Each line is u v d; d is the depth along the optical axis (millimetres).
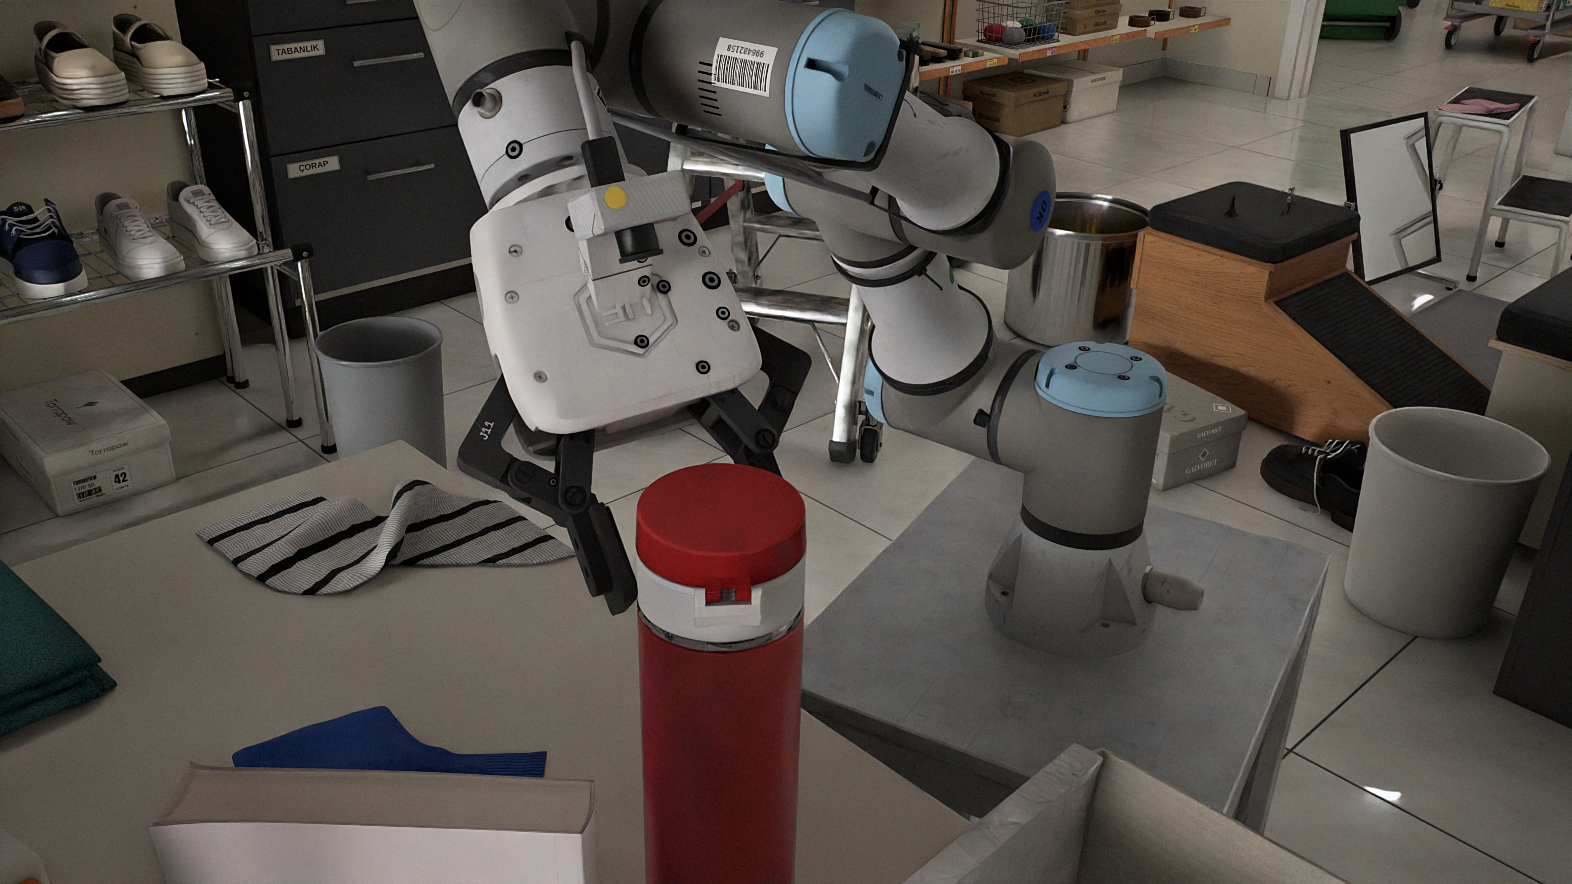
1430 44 6909
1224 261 2785
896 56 591
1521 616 1967
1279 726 1159
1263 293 2740
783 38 575
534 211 543
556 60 563
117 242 2343
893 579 1063
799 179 731
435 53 578
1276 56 5633
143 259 2302
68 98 2239
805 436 2742
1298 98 5688
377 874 410
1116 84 5314
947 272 910
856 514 2465
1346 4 6813
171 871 409
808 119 574
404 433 2413
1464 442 2235
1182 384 2718
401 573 866
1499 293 3613
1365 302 2859
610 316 536
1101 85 5242
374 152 3039
